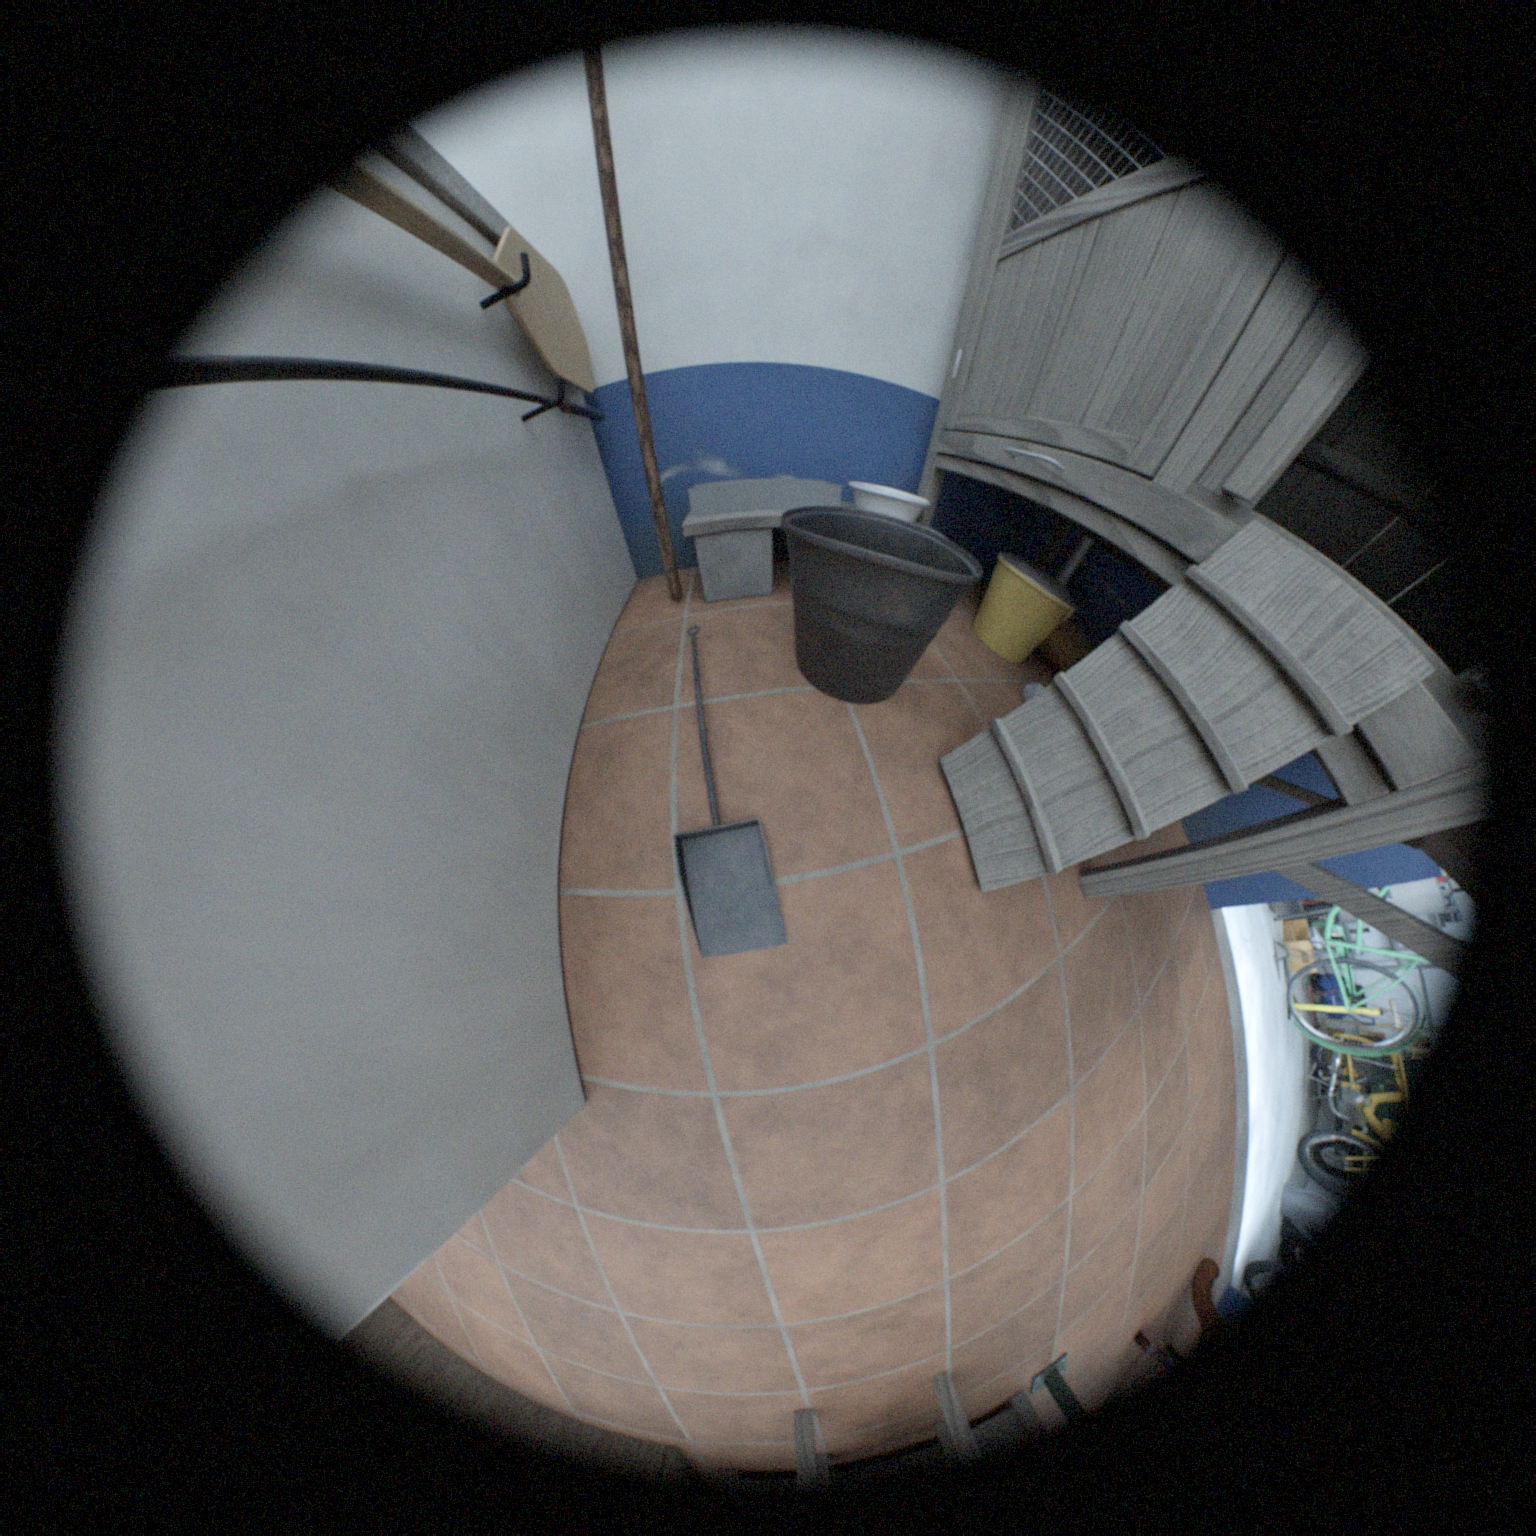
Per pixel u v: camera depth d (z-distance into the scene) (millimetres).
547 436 160
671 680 469
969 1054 164
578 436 229
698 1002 232
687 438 361
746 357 191
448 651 135
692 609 590
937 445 308
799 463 465
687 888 295
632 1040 195
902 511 432
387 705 75
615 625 582
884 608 251
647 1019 213
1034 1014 168
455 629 139
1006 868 246
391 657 74
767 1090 169
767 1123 141
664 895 298
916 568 189
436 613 111
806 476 503
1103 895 201
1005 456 190
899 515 445
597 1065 165
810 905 295
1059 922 233
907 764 384
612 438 303
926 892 293
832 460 455
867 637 300
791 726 416
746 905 291
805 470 485
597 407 219
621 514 505
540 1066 111
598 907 283
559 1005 189
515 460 132
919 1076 161
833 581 252
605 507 423
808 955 264
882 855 321
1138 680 109
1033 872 211
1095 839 149
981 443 213
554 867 287
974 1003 204
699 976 250
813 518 319
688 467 436
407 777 95
